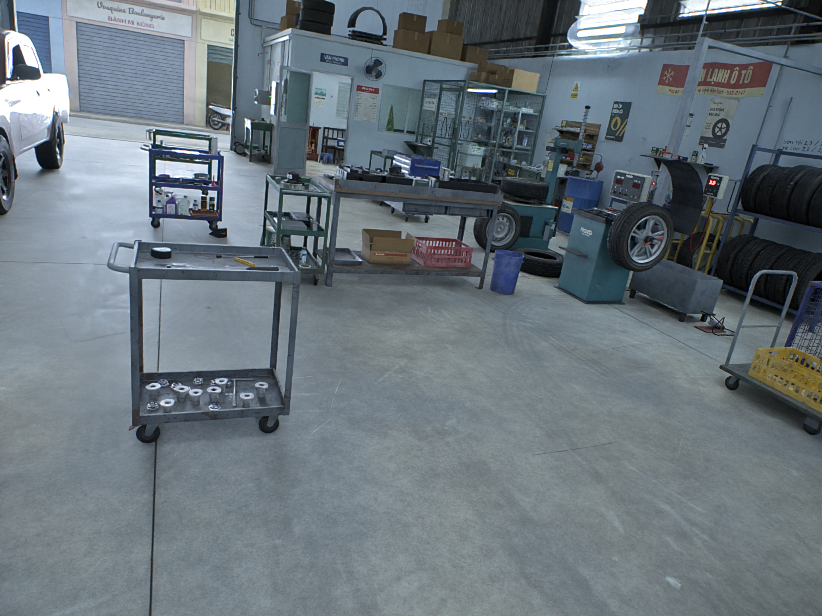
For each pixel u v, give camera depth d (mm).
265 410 2603
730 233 6828
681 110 5744
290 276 2421
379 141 12066
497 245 7150
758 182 6257
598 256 5458
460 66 12134
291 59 10879
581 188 9096
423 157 8509
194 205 6332
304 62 10982
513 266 5396
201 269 2278
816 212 5677
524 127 11312
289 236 5271
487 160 11935
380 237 5101
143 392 2650
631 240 5538
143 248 2542
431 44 11950
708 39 5520
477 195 5153
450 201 5077
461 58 12488
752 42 6991
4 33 6445
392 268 5139
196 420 2496
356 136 11850
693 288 5310
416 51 11861
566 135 10289
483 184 5287
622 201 8188
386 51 11450
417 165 8038
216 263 2514
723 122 7396
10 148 5851
